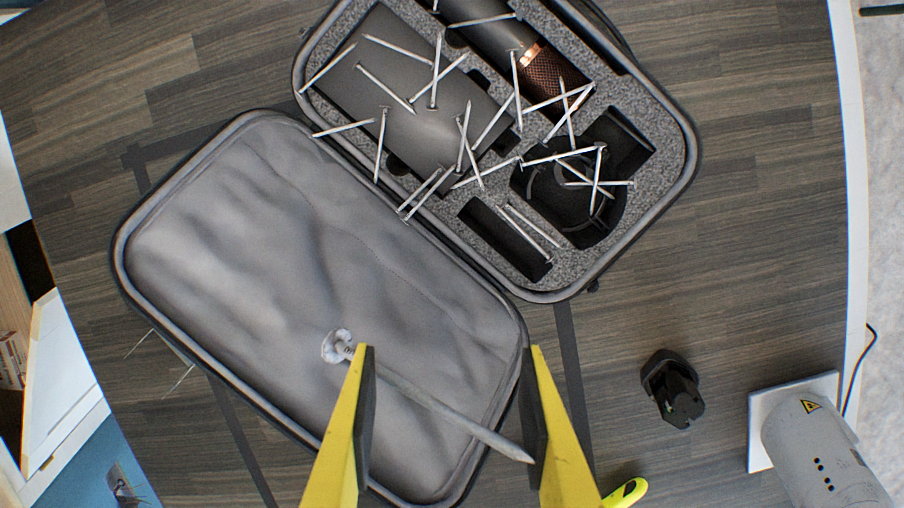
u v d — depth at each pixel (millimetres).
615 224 539
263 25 578
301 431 408
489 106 517
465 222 547
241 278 439
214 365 394
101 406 1336
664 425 699
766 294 637
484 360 519
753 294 638
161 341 705
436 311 511
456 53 495
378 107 523
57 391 1069
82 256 676
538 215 536
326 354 167
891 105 1378
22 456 1000
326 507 106
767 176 595
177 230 423
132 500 1328
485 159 523
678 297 645
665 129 504
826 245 614
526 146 517
